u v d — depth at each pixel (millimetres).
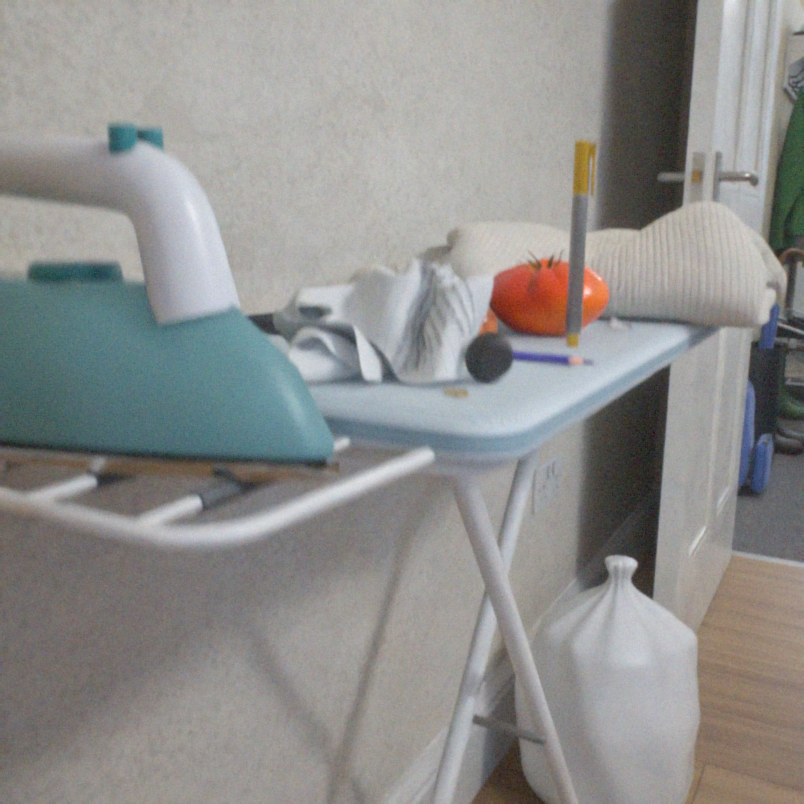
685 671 1320
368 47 950
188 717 801
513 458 413
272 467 350
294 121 847
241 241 796
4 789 628
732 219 752
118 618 710
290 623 934
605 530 2112
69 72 612
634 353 607
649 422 2424
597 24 1644
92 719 696
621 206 1929
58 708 664
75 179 370
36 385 366
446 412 411
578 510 1882
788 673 1857
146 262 358
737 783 1490
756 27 1845
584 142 584
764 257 877
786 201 4398
